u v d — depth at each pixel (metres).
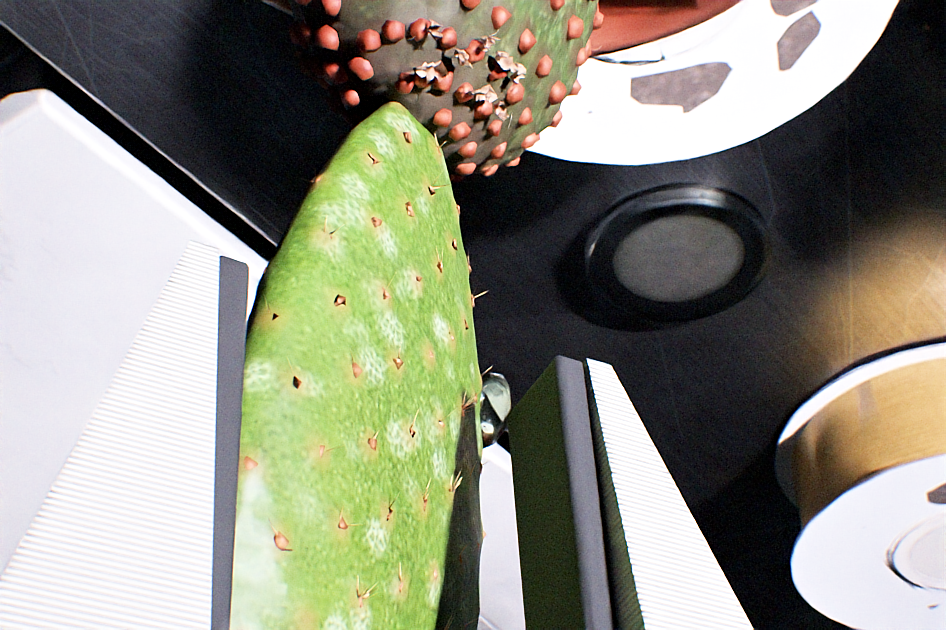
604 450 0.096
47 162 0.455
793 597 0.638
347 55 0.109
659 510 0.094
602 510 0.094
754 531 0.602
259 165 0.457
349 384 0.094
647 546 0.091
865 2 0.363
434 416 0.101
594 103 0.385
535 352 0.521
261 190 0.464
